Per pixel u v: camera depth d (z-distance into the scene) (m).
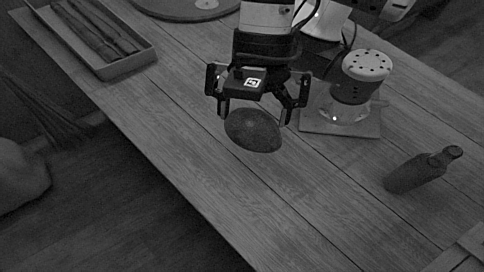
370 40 0.988
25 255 1.374
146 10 1.011
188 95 0.867
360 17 1.709
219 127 0.817
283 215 0.704
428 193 0.737
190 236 1.429
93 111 1.752
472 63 2.000
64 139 1.554
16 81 1.210
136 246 1.402
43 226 1.438
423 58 2.012
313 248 0.670
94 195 1.516
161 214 1.476
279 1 0.389
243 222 0.694
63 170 1.578
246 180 0.744
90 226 1.442
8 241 1.402
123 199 1.509
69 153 1.626
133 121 0.821
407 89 0.892
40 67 1.340
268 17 0.398
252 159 0.772
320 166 0.766
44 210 1.476
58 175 1.564
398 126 0.829
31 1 0.998
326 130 0.806
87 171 1.578
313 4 1.070
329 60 0.677
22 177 1.332
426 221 0.703
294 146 0.793
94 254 1.382
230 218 0.698
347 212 0.710
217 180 0.743
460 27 2.166
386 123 0.833
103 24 0.947
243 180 0.744
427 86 0.899
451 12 2.243
